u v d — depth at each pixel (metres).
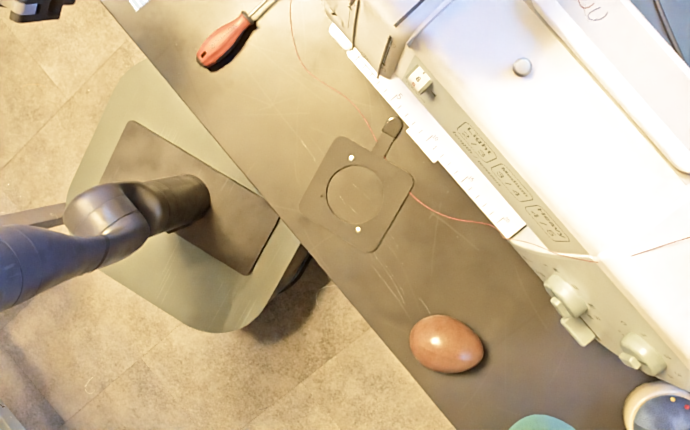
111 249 0.816
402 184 0.655
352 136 0.662
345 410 1.494
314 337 1.485
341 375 1.485
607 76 0.335
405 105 0.561
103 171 1.202
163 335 1.557
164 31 0.685
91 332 1.593
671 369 0.397
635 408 0.618
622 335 0.435
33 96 1.539
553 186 0.360
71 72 1.512
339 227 0.674
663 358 0.394
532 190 0.377
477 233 0.651
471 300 0.661
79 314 1.593
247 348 1.520
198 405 1.564
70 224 0.853
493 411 0.672
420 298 0.670
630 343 0.404
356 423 1.493
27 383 1.648
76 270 0.764
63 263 0.728
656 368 0.396
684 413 0.591
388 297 0.677
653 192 0.349
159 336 1.560
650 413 0.600
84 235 0.848
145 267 1.211
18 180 1.576
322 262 0.685
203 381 1.553
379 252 0.672
